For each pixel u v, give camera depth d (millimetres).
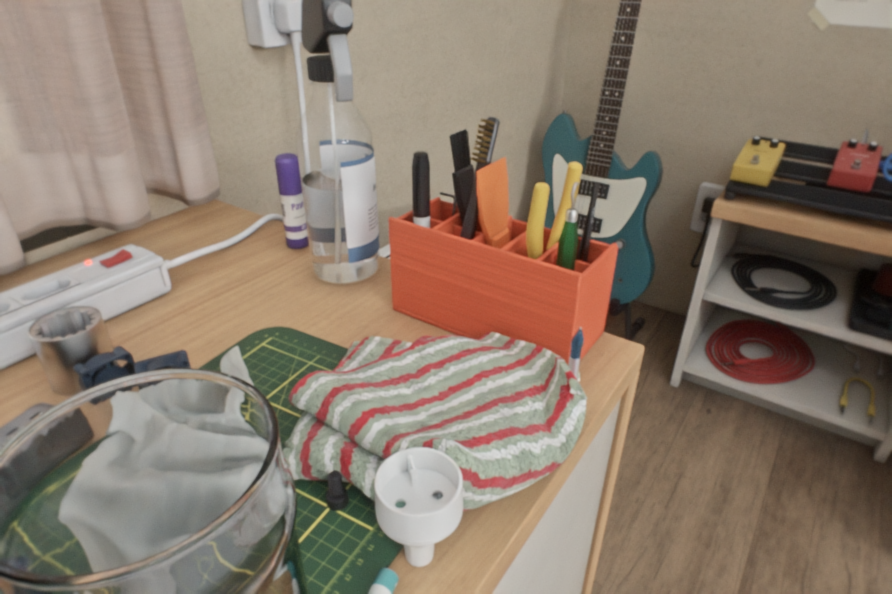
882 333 1086
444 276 477
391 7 929
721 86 1333
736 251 1400
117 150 534
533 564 406
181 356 409
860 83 1190
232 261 609
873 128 1209
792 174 1113
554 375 397
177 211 719
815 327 1141
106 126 520
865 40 1157
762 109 1306
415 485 301
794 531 1028
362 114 946
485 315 470
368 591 299
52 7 469
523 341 440
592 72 1482
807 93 1247
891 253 982
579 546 536
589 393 436
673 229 1535
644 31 1375
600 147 1333
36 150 572
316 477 345
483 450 323
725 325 1448
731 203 1102
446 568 313
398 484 301
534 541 388
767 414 1283
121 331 499
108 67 518
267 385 436
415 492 297
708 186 1409
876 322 1137
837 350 1372
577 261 443
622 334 1540
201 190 616
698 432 1234
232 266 600
